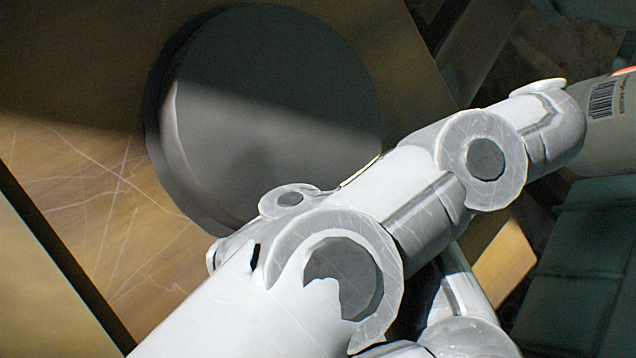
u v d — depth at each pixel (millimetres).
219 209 173
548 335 728
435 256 97
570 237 813
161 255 177
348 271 82
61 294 158
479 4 661
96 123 171
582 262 767
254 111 182
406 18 243
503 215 260
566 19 1596
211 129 173
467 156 94
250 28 185
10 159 158
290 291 79
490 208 95
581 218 823
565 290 756
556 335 719
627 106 532
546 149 102
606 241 762
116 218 171
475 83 642
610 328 650
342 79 202
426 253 92
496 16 674
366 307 82
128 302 170
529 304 784
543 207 1276
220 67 177
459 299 92
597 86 570
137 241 173
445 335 87
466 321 88
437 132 96
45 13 168
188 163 168
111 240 169
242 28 183
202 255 183
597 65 1648
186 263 180
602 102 555
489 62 658
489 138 97
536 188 1233
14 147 159
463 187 93
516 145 98
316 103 195
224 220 179
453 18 656
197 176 169
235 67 180
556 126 103
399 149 99
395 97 235
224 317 77
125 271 170
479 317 91
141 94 179
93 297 165
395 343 85
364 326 83
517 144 98
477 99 1123
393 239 88
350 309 81
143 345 81
